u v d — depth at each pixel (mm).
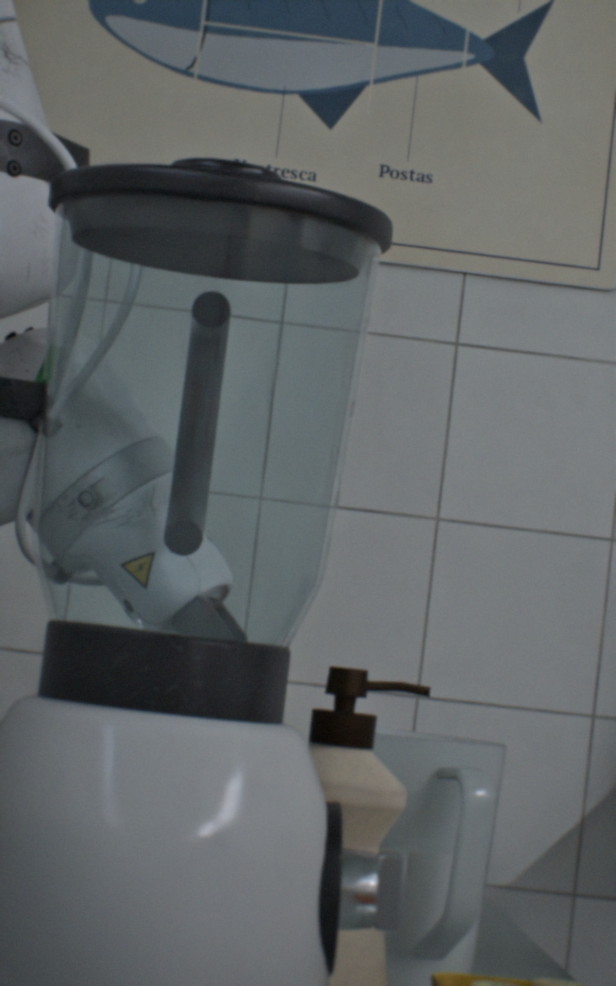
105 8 2040
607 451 2034
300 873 945
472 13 2062
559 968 1485
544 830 1995
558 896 1990
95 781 924
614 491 2031
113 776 924
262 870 929
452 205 2042
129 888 909
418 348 2032
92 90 2031
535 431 2031
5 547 1989
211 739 939
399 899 991
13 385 1105
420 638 2005
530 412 2033
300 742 980
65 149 1086
